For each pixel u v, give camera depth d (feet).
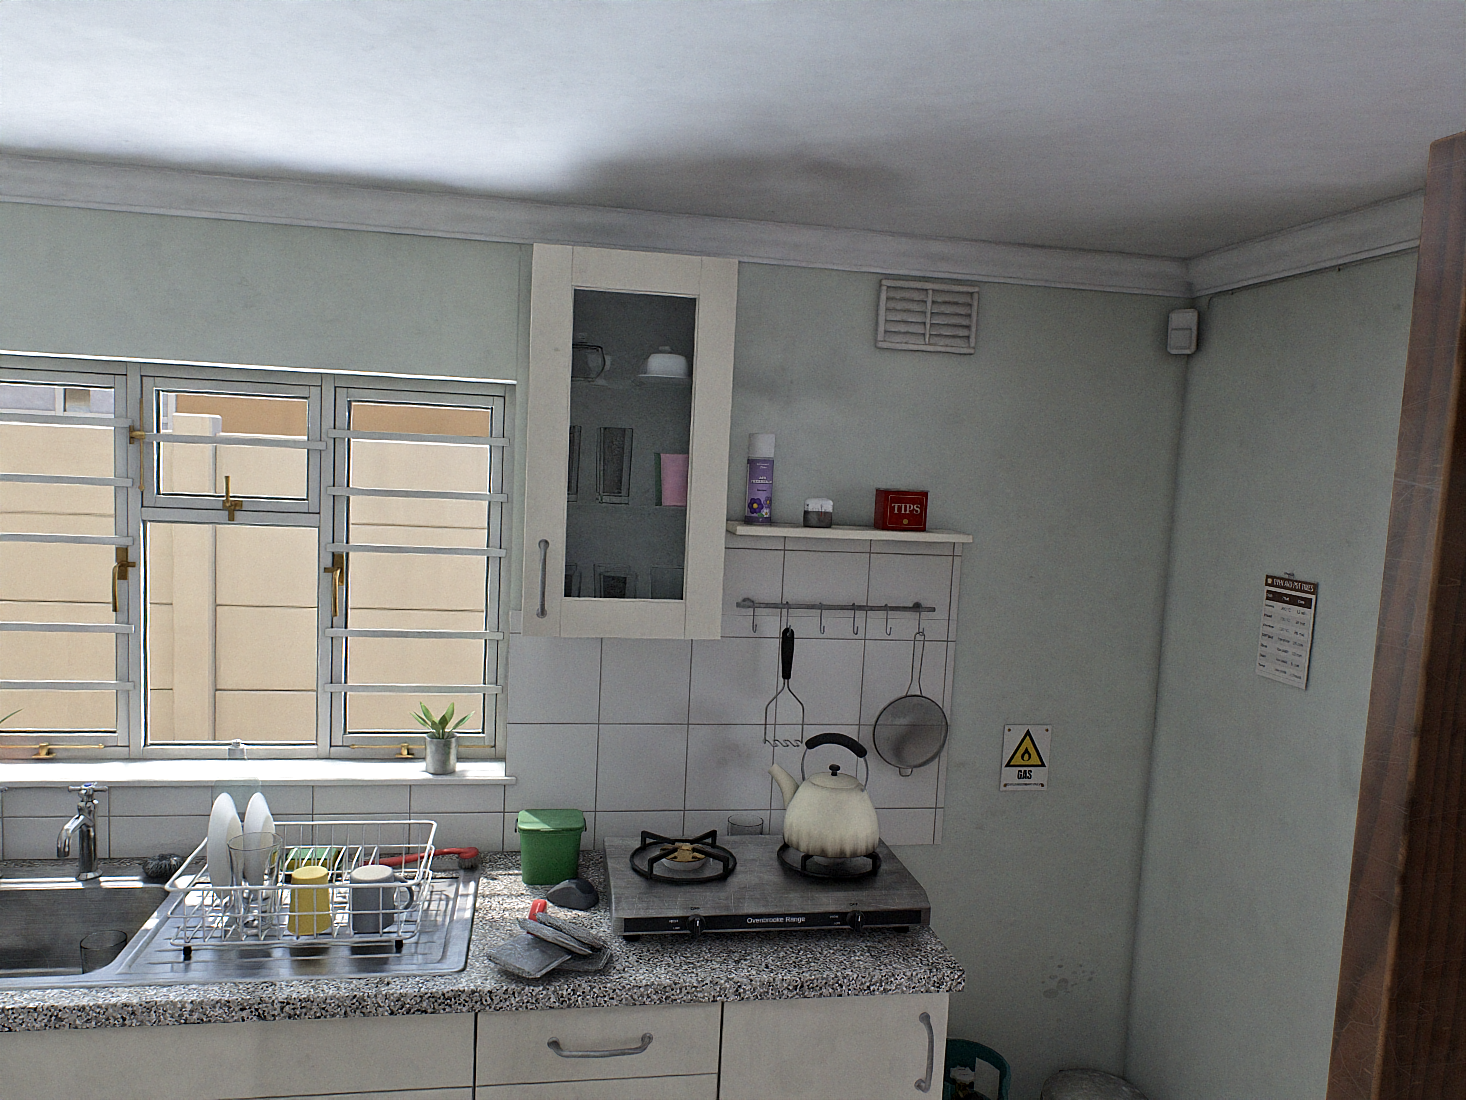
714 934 6.488
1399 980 2.323
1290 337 7.036
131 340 6.897
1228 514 7.615
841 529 7.346
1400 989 2.327
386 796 7.455
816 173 6.022
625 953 6.187
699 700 7.768
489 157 6.022
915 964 6.226
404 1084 5.771
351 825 7.435
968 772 8.220
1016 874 8.382
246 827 6.281
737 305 7.540
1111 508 8.193
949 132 5.166
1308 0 3.569
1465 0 3.513
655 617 6.570
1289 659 6.921
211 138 5.910
